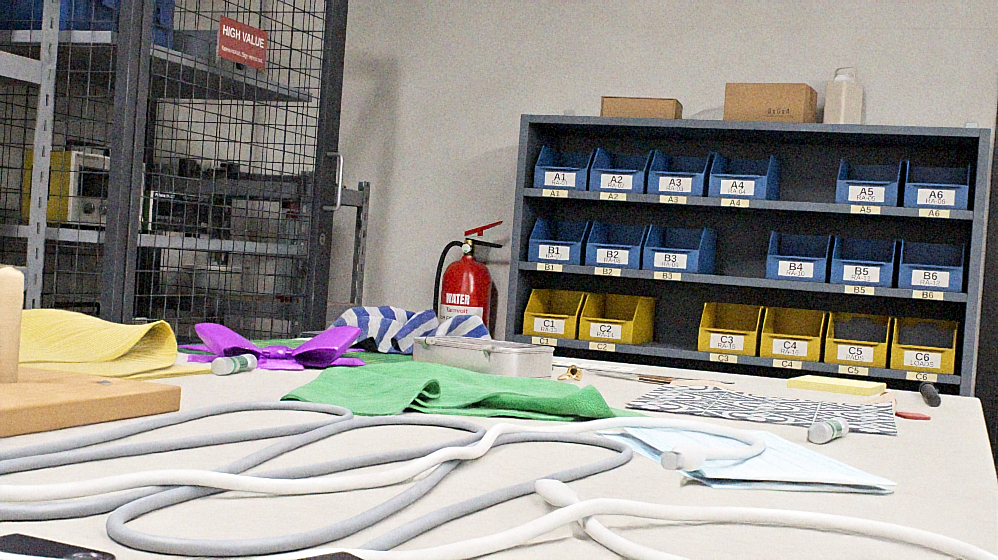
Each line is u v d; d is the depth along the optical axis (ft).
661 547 1.521
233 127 12.923
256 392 2.790
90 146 8.261
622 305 11.859
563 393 2.940
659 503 1.807
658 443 2.297
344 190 11.722
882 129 10.264
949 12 11.030
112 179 8.148
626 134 11.718
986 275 10.887
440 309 12.134
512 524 1.591
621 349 10.976
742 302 11.595
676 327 11.799
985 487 2.177
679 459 1.954
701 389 3.499
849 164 11.173
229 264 13.039
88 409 2.141
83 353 3.029
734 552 1.522
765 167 11.392
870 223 11.222
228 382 2.946
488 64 12.473
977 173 10.017
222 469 1.734
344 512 1.591
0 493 1.461
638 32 11.965
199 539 1.316
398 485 1.801
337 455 2.023
